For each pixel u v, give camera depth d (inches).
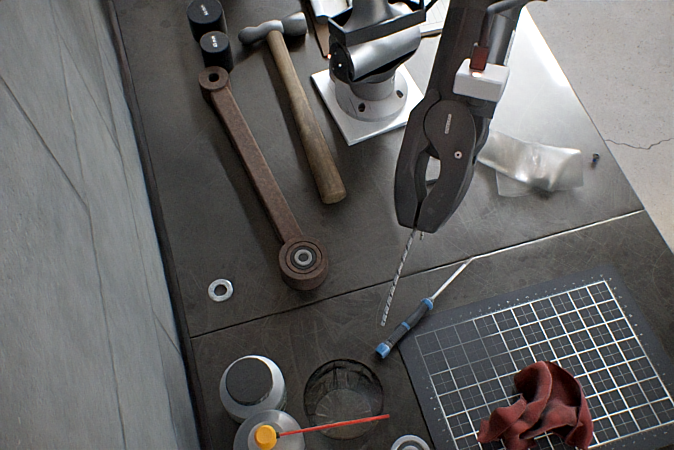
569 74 86.31
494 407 31.88
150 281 30.13
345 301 34.38
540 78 41.22
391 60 36.63
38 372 13.01
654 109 83.80
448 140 24.26
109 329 19.72
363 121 39.21
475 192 37.47
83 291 17.94
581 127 39.56
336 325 33.78
